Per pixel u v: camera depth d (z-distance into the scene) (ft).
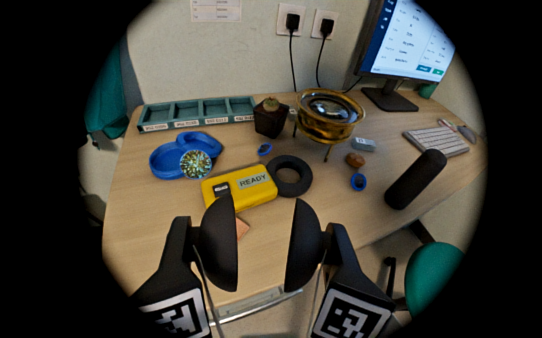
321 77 2.229
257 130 1.466
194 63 1.594
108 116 1.172
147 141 1.254
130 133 1.287
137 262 0.722
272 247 0.878
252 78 1.920
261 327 2.313
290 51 1.770
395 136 1.755
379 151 1.540
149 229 0.839
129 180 1.009
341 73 2.291
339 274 0.165
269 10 1.499
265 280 0.770
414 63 1.944
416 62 1.940
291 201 1.076
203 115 1.436
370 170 1.357
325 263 0.240
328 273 0.237
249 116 1.542
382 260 3.213
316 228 0.225
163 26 1.279
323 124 1.120
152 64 1.449
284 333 2.290
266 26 1.593
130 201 0.920
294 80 2.027
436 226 3.202
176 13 1.252
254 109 1.371
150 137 1.287
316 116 1.074
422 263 1.593
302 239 0.204
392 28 1.557
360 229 1.005
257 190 0.982
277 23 1.583
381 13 1.425
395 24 1.531
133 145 1.208
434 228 3.245
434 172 0.863
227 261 0.184
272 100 1.343
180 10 1.248
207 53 1.577
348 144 1.546
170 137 1.315
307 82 2.209
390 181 1.304
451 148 1.676
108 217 0.830
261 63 1.838
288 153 1.366
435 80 2.257
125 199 0.922
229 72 1.783
